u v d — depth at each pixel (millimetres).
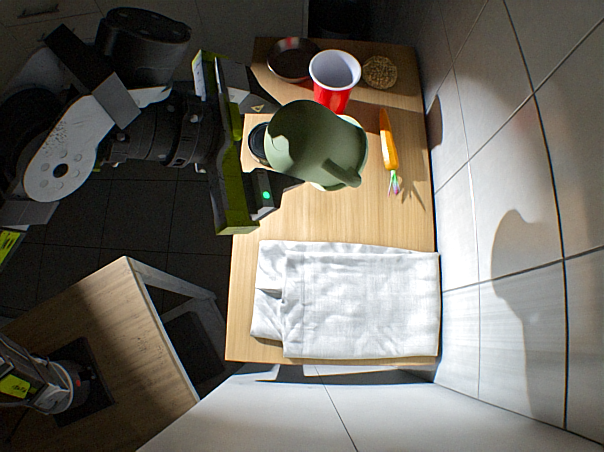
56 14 1167
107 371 619
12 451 1299
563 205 323
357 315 648
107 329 639
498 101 456
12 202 190
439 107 690
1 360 305
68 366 567
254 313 657
